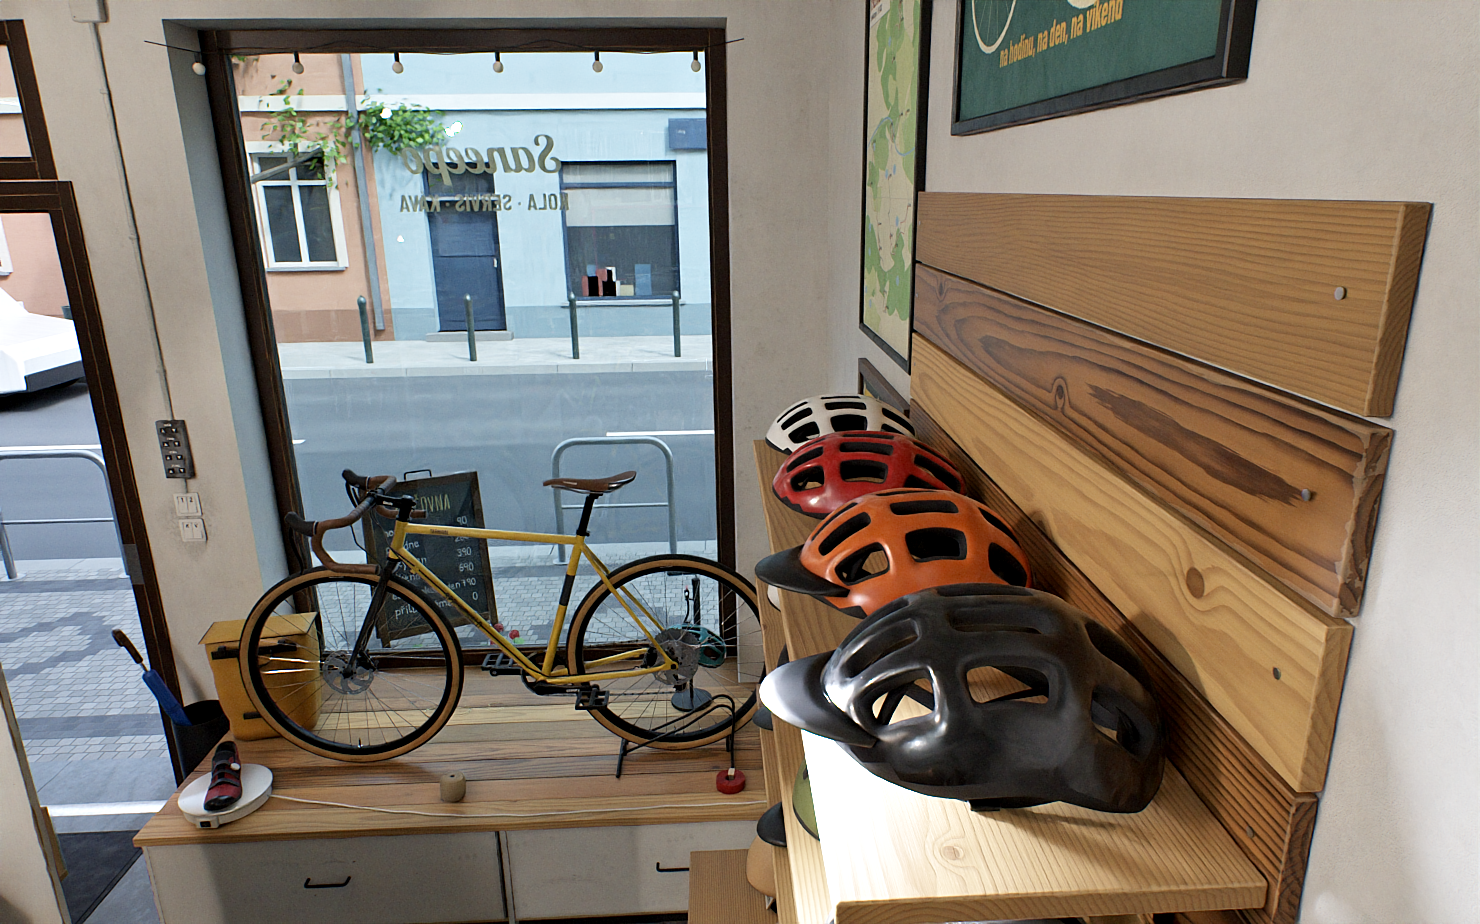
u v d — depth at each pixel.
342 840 2.788
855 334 2.564
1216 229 0.693
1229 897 0.644
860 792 0.742
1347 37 0.574
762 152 3.020
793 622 1.033
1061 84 1.010
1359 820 0.581
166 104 2.886
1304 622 0.599
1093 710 0.822
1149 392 0.808
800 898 0.991
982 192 1.345
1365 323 0.538
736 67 2.942
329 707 3.424
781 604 1.090
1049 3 1.039
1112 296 0.876
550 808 2.852
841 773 0.767
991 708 0.675
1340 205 0.557
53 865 1.575
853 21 2.461
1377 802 0.565
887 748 0.692
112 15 2.808
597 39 3.080
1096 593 0.930
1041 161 1.104
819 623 1.030
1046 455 1.056
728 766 3.050
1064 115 1.030
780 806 1.515
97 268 3.014
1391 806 0.553
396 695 3.498
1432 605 0.517
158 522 3.267
